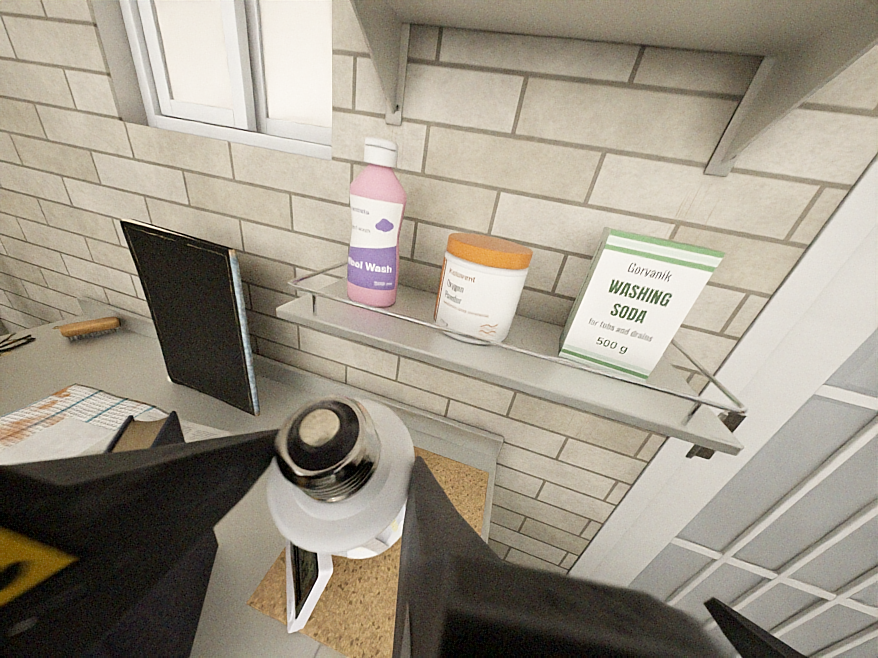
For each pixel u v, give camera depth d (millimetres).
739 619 177
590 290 318
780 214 333
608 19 278
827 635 575
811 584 539
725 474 487
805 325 375
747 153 321
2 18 503
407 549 66
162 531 67
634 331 316
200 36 490
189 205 555
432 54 361
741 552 552
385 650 318
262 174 488
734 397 275
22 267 789
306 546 85
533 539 669
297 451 73
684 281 283
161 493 65
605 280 309
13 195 681
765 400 424
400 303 423
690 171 340
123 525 59
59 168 607
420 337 342
